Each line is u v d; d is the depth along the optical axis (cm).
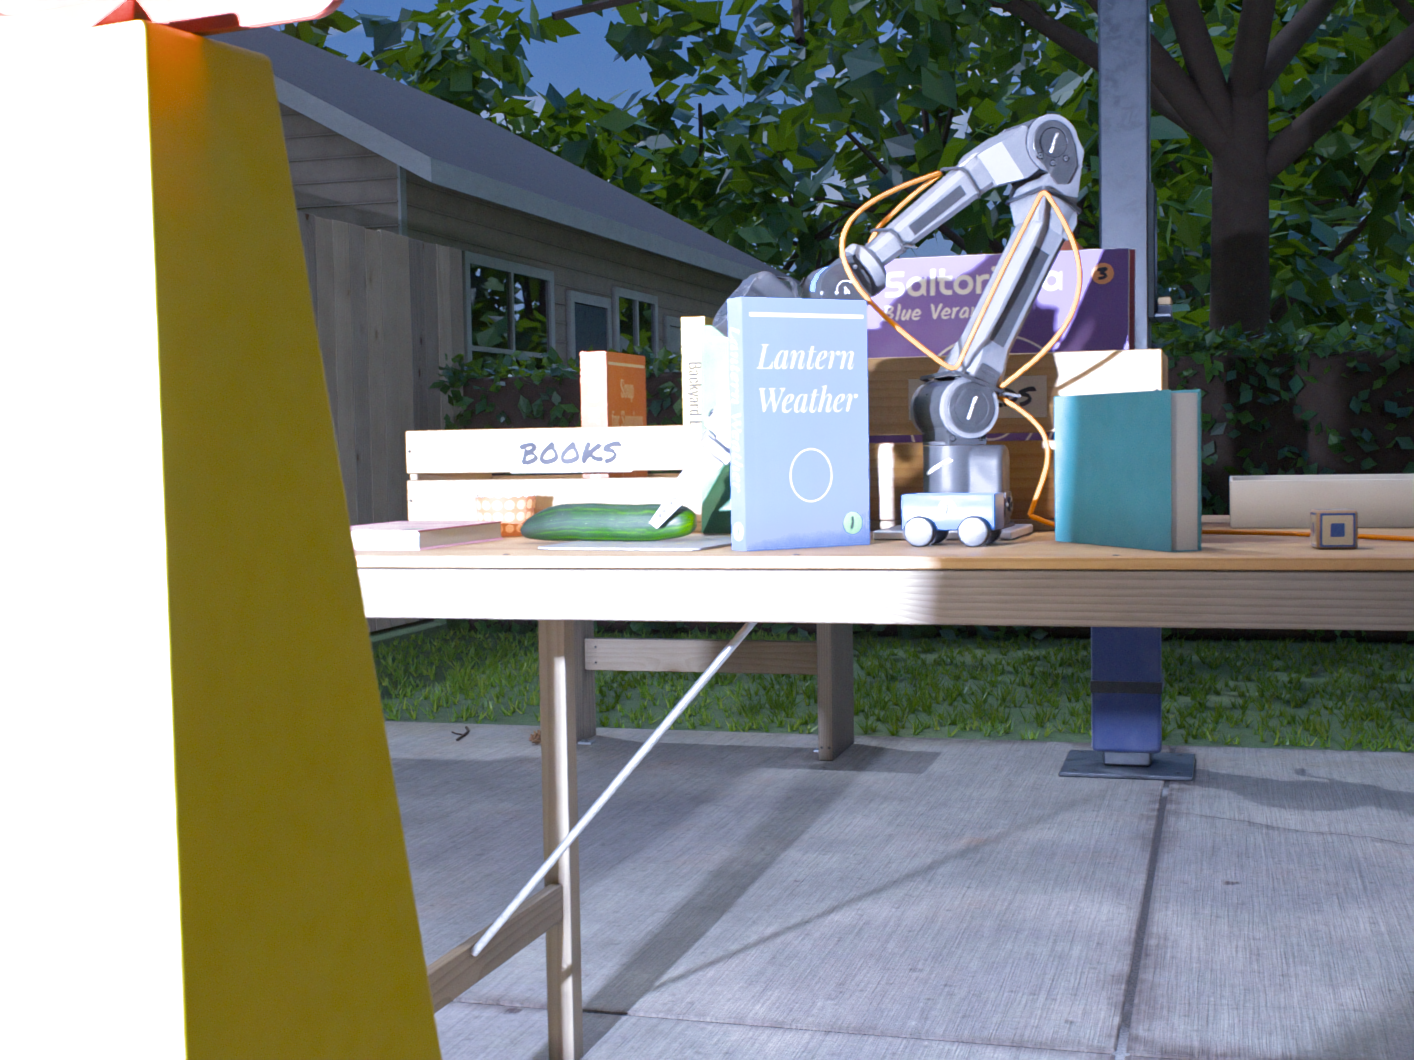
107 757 78.7
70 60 81.5
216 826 79.2
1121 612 147.7
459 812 402.6
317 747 85.9
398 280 787.6
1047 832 371.5
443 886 335.3
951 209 177.3
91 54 80.9
